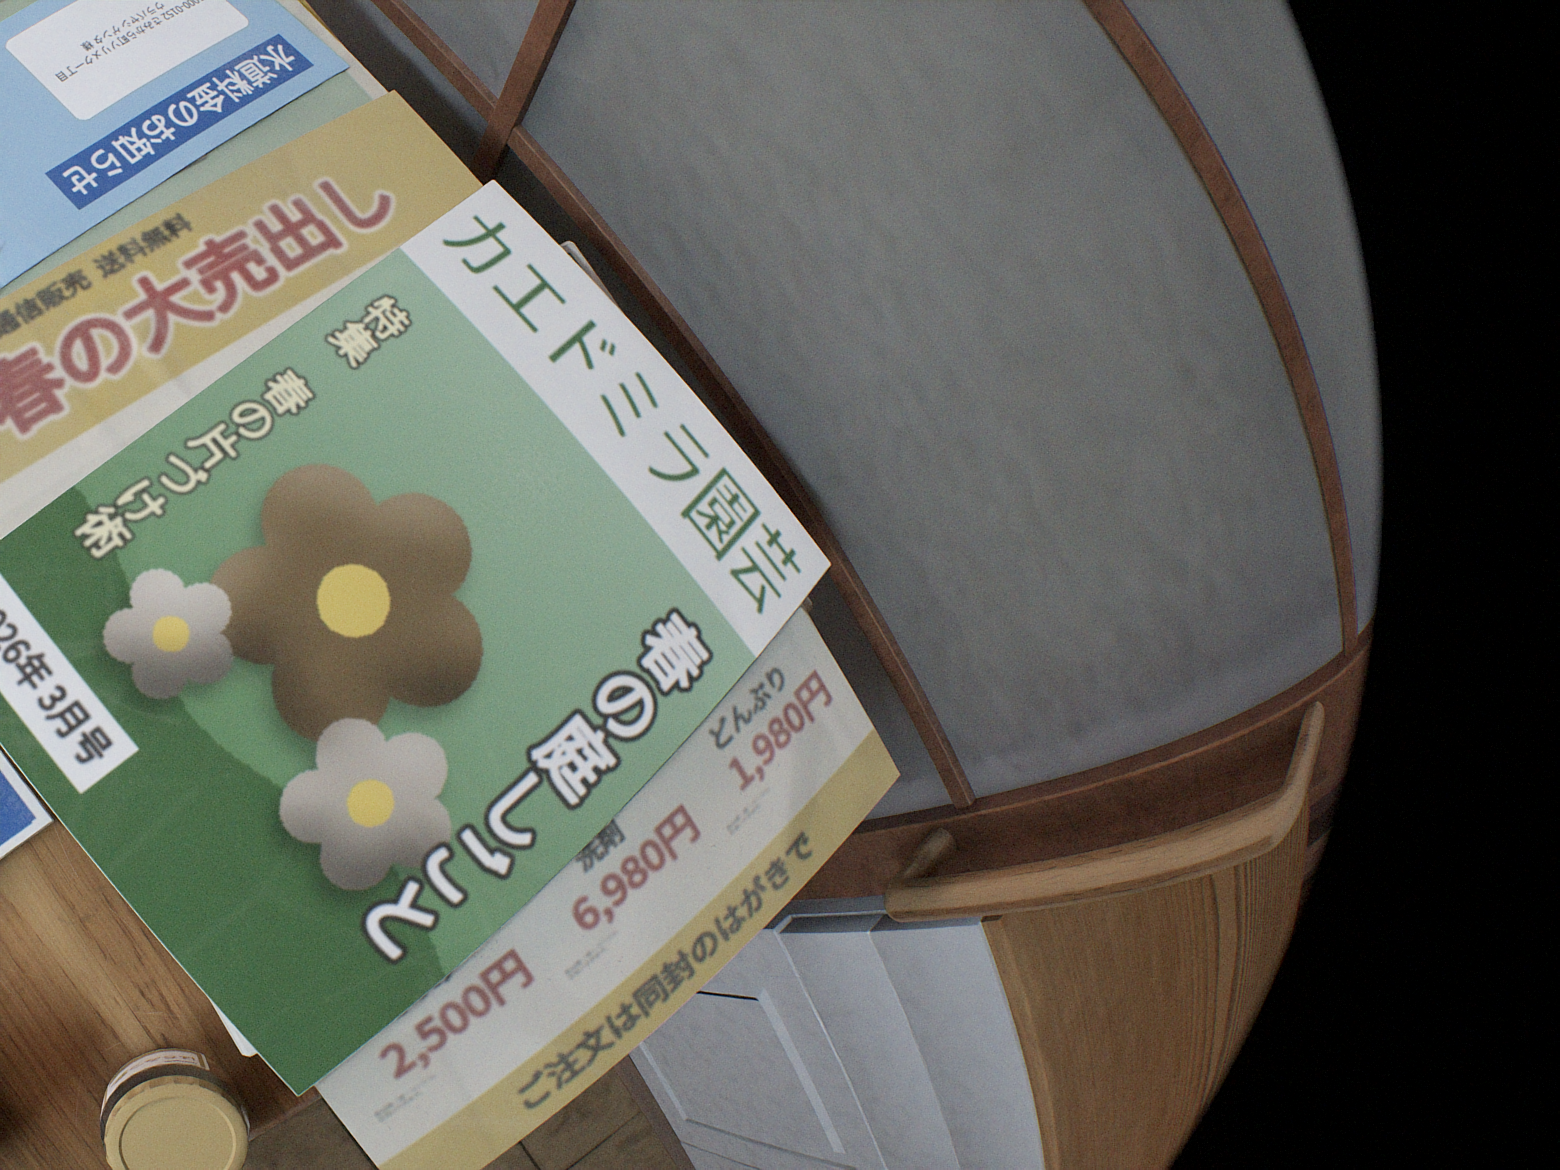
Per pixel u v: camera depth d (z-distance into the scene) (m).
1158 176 0.197
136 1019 0.501
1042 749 0.350
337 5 0.606
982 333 0.314
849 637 0.471
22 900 0.520
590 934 0.348
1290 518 0.169
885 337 0.367
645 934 0.347
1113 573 0.282
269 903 0.345
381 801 0.356
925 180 0.308
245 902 0.345
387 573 0.382
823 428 0.429
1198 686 0.239
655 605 0.379
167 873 0.348
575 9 0.436
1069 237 0.252
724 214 0.424
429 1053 0.335
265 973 0.337
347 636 0.375
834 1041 0.639
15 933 0.515
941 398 0.350
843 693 0.375
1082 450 0.282
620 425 0.402
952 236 0.308
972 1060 0.460
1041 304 0.278
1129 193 0.215
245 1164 1.069
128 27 0.495
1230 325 0.185
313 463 0.395
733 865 0.355
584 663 0.372
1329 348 0.126
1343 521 0.127
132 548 0.384
